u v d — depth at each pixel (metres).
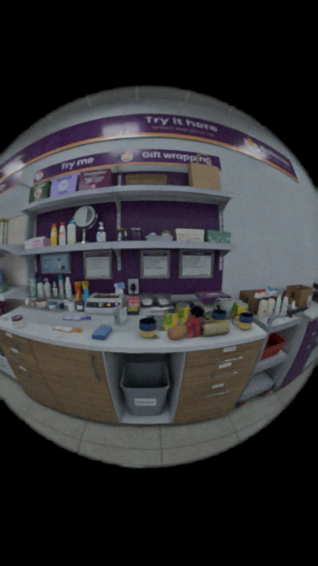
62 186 0.965
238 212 1.185
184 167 1.128
